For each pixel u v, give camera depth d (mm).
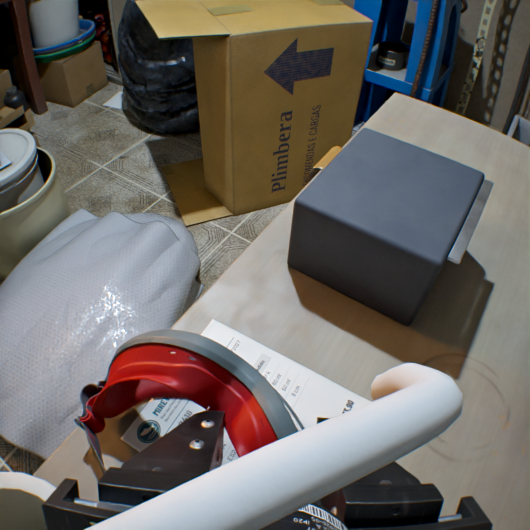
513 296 342
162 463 164
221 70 1171
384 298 313
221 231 1506
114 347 1002
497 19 1467
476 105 1813
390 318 326
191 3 1235
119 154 1793
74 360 971
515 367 299
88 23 2003
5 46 2018
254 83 1194
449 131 500
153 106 1746
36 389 924
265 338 313
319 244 316
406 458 259
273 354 305
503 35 1499
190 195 1614
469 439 265
